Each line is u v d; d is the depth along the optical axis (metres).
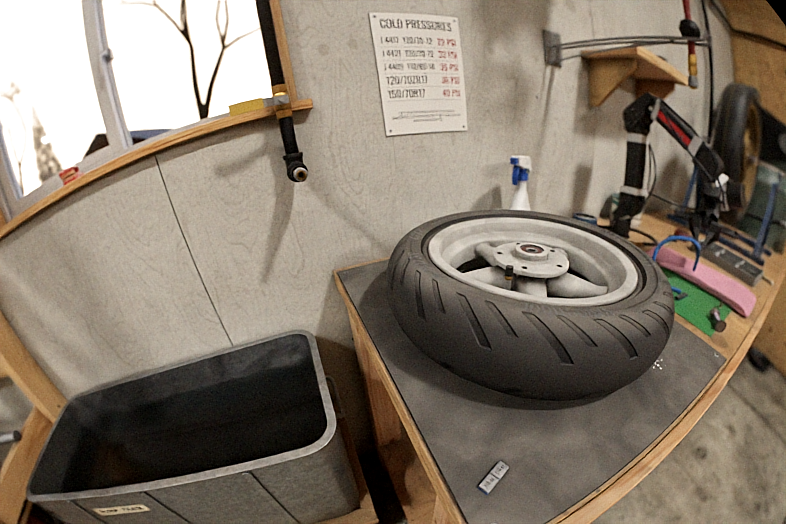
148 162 0.459
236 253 0.625
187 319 0.673
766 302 0.334
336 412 0.919
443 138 0.596
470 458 0.278
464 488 0.253
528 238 0.516
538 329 0.258
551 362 0.256
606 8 0.401
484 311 0.288
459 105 0.553
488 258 0.502
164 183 0.498
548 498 0.224
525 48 0.487
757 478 0.526
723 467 0.678
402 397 0.360
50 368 0.604
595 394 0.269
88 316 0.578
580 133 0.651
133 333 0.645
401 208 0.672
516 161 0.554
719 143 0.425
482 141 0.618
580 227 0.459
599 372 0.244
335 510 0.610
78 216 0.456
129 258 0.548
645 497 0.771
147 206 0.505
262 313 0.726
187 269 0.608
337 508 0.606
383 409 0.911
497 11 0.423
